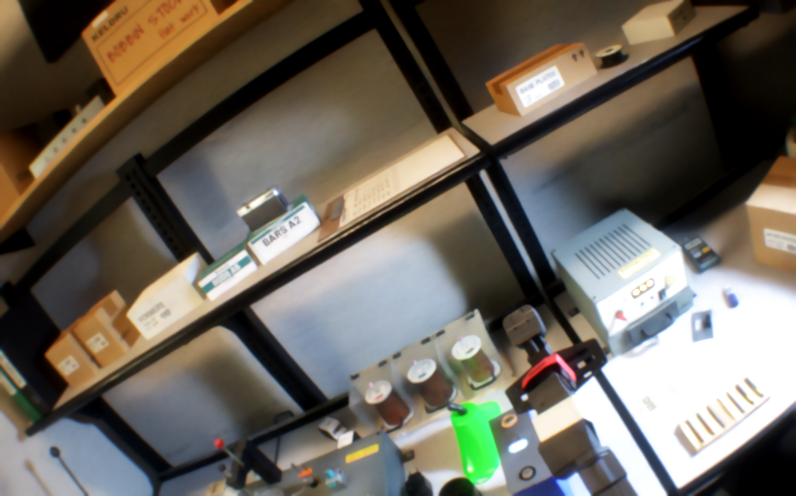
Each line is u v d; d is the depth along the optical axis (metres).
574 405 0.501
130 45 0.879
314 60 1.072
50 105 1.129
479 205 1.232
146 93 0.997
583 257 1.092
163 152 1.108
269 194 0.970
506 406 1.076
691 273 1.077
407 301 1.469
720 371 0.802
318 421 1.396
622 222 1.117
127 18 0.855
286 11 1.136
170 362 1.479
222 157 1.258
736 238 1.065
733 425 0.679
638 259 0.971
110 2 1.012
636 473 0.739
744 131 1.369
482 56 1.228
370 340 1.507
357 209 0.961
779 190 0.858
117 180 1.243
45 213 1.246
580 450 0.469
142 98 1.015
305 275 1.407
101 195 1.252
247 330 1.301
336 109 1.245
